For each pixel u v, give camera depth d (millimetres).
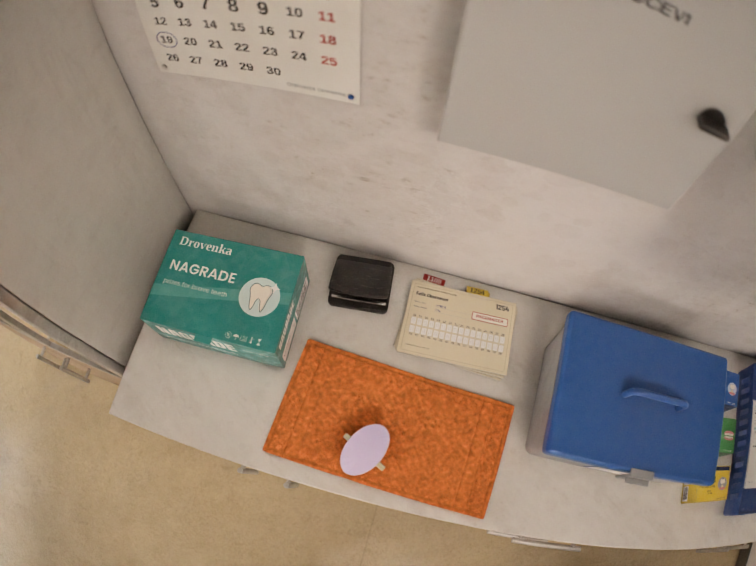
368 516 1565
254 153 754
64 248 620
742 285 702
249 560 1469
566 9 329
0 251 481
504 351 890
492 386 874
